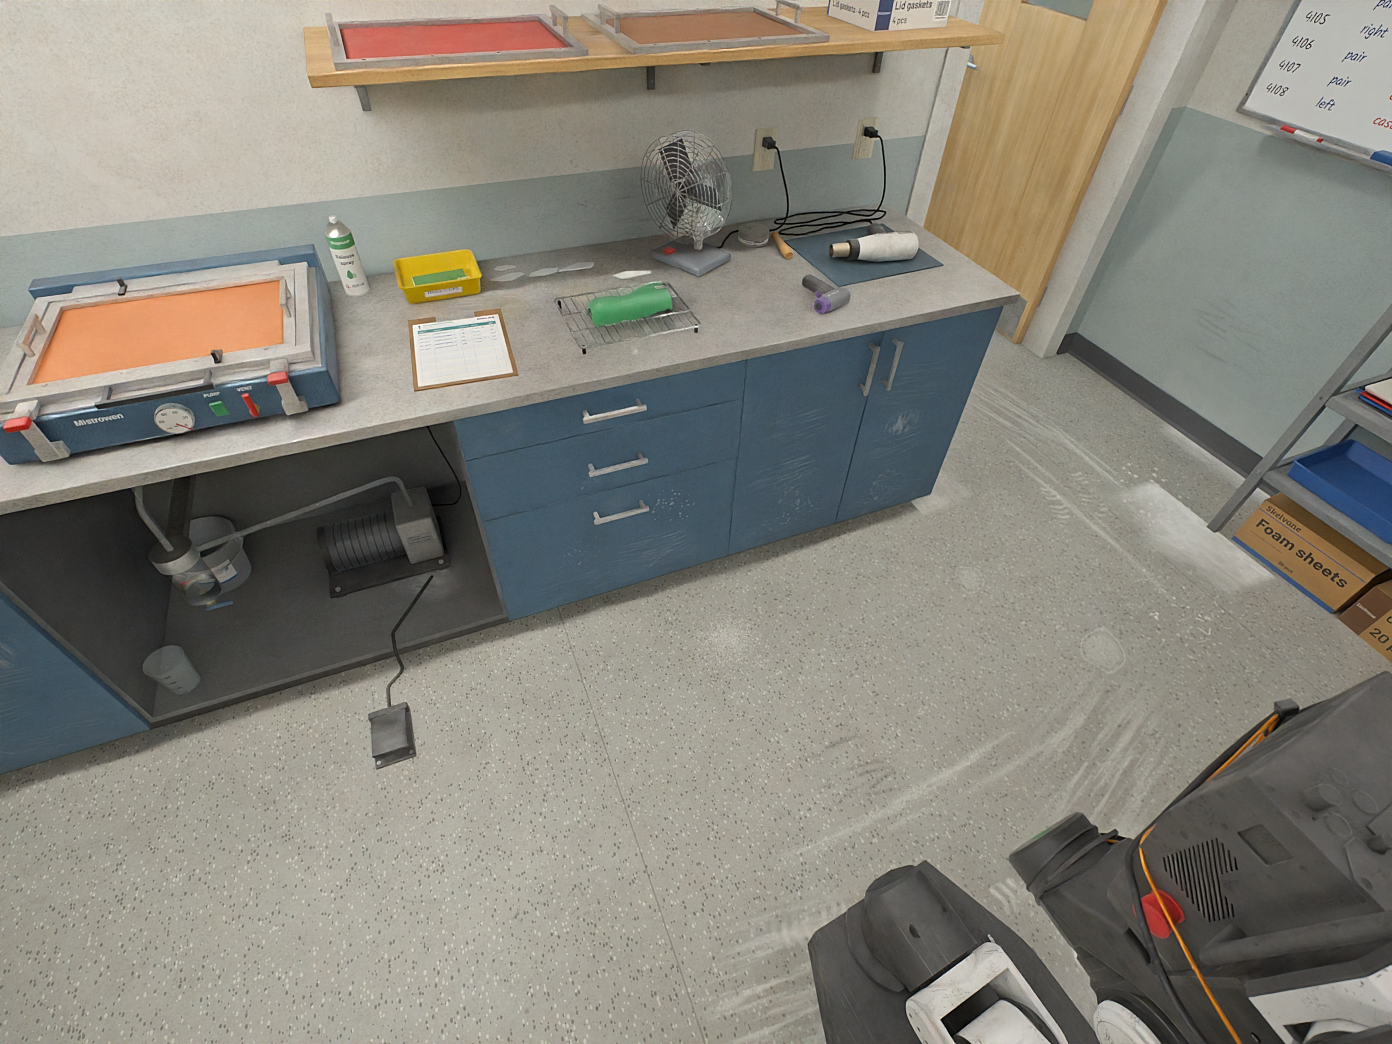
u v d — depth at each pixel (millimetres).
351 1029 1373
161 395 1225
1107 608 2195
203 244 1624
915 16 1622
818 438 1970
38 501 1212
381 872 1577
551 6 1442
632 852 1627
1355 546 2151
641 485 1814
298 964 1447
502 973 1449
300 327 1384
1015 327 3270
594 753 1795
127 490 1903
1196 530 2459
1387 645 2085
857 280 1869
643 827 1668
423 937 1490
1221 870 548
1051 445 2772
